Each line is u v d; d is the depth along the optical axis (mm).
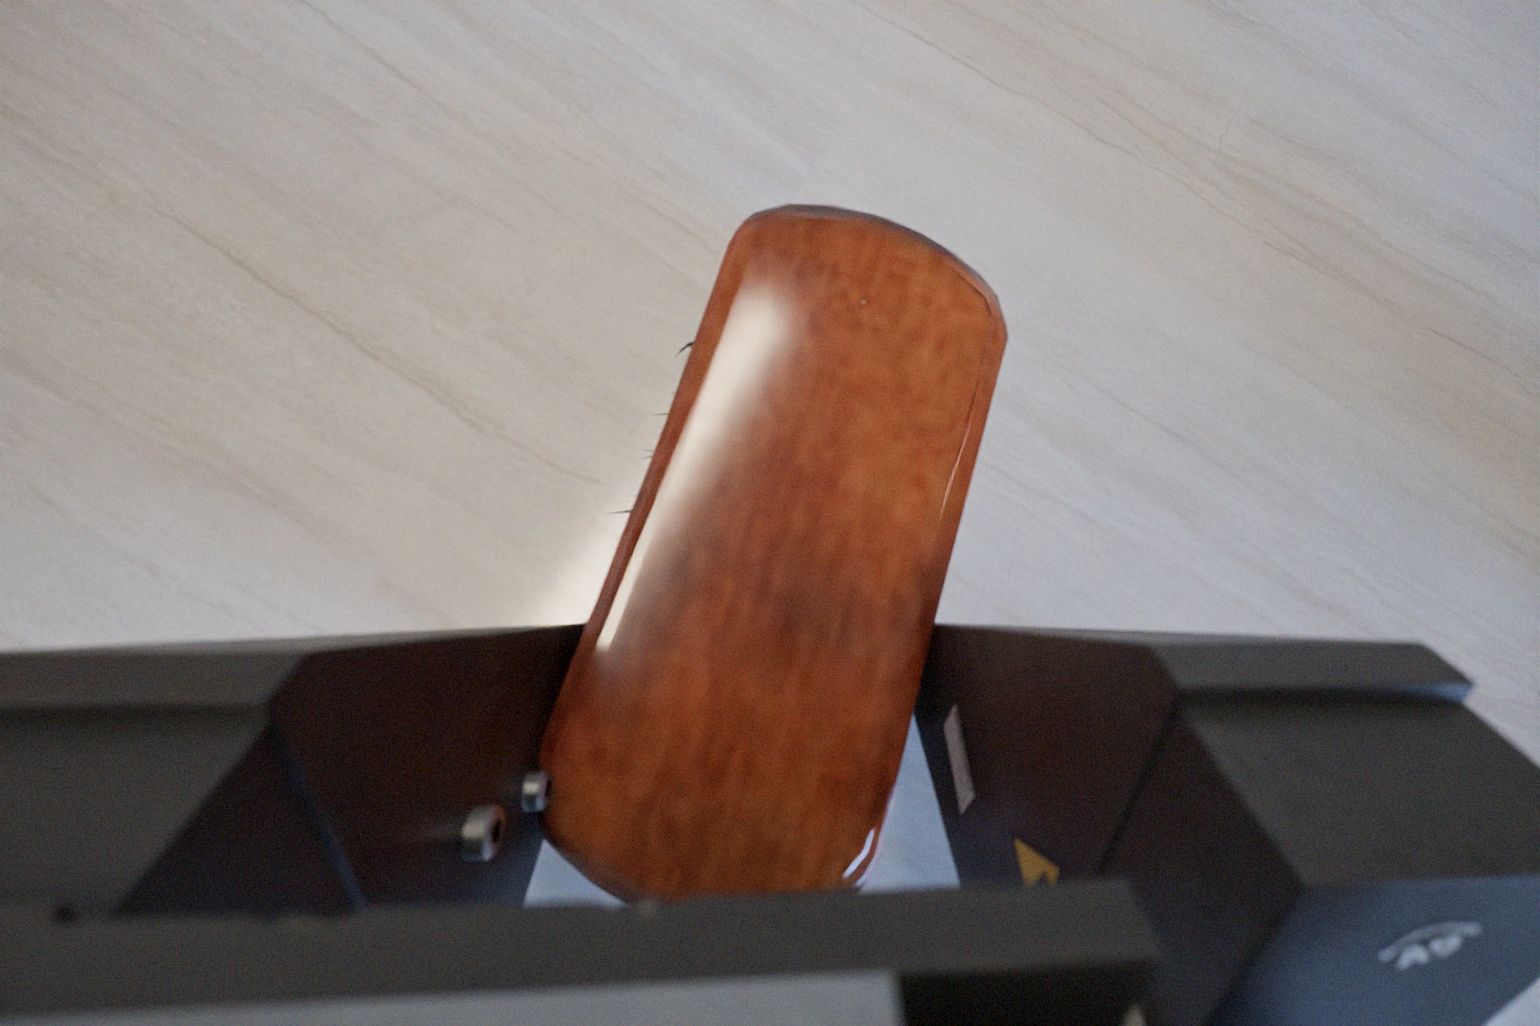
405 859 64
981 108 198
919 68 197
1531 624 191
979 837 95
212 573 144
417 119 171
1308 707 52
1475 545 194
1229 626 177
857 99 192
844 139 189
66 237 153
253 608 144
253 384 153
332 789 52
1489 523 196
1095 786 63
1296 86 218
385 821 60
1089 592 173
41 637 137
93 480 144
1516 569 194
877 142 190
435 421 157
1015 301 187
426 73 174
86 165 157
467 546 153
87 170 156
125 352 150
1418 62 229
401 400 157
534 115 176
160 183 158
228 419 150
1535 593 194
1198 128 209
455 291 164
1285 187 209
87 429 146
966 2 205
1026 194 194
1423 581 189
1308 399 195
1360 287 206
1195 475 184
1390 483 194
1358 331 202
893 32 198
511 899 92
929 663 122
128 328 151
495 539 154
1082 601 172
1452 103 227
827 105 190
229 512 147
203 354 152
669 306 171
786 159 185
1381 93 223
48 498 142
